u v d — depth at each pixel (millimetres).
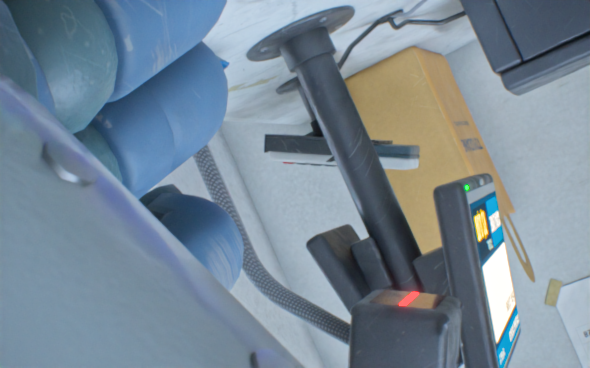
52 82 73
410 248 933
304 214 1598
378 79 1325
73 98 75
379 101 1328
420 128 1312
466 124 1426
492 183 1023
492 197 995
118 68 80
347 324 653
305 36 943
